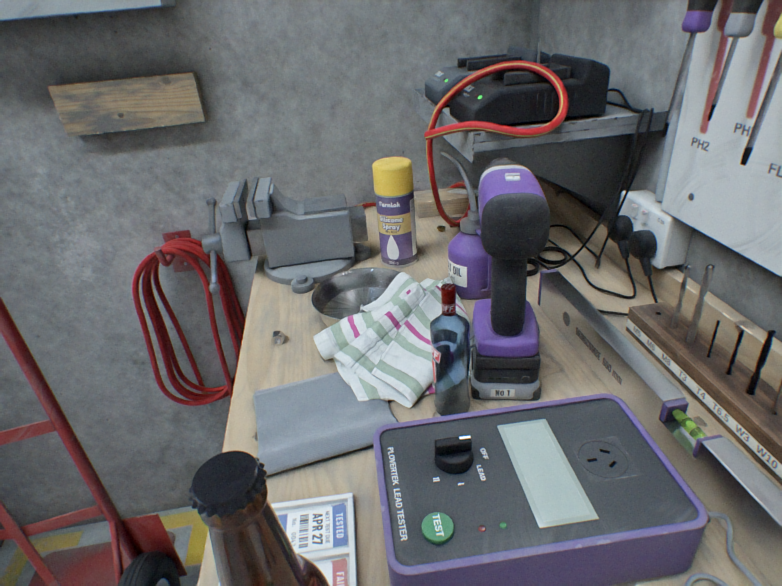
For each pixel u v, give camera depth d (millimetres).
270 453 504
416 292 657
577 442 434
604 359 568
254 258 1190
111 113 964
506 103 693
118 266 1150
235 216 786
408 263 869
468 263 729
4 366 1229
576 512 376
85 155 1025
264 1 943
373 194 1158
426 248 927
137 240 1127
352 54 1010
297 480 494
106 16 917
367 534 438
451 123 747
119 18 922
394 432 461
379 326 630
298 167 1102
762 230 516
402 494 402
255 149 1070
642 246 683
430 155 838
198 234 1142
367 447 524
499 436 447
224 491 201
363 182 1141
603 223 853
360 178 1135
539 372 605
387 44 1010
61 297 1165
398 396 577
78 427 1350
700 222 602
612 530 362
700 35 560
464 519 379
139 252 1141
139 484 1481
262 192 812
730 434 501
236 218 788
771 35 475
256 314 772
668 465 403
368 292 779
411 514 386
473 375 567
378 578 404
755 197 519
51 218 1076
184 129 1030
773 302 559
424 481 412
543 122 725
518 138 662
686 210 623
